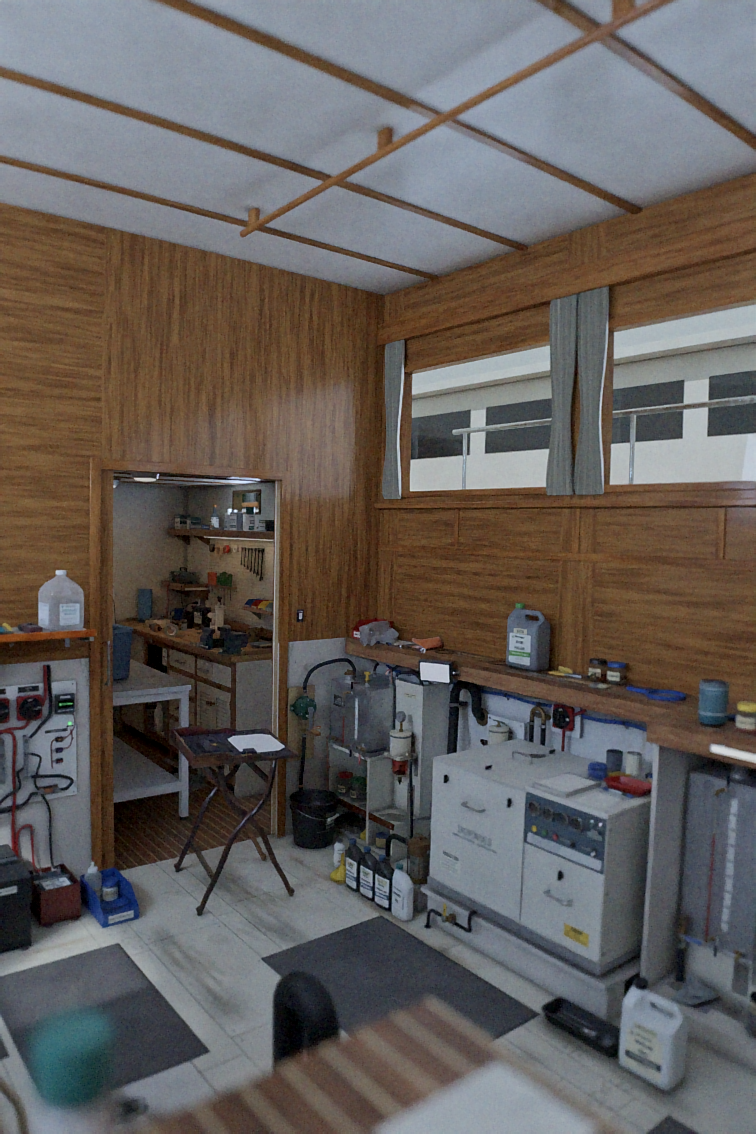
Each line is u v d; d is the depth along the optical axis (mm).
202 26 2045
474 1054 913
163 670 6594
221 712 4967
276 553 4222
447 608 4152
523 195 3098
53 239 3373
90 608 3566
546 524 3619
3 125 2574
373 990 2843
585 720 3460
